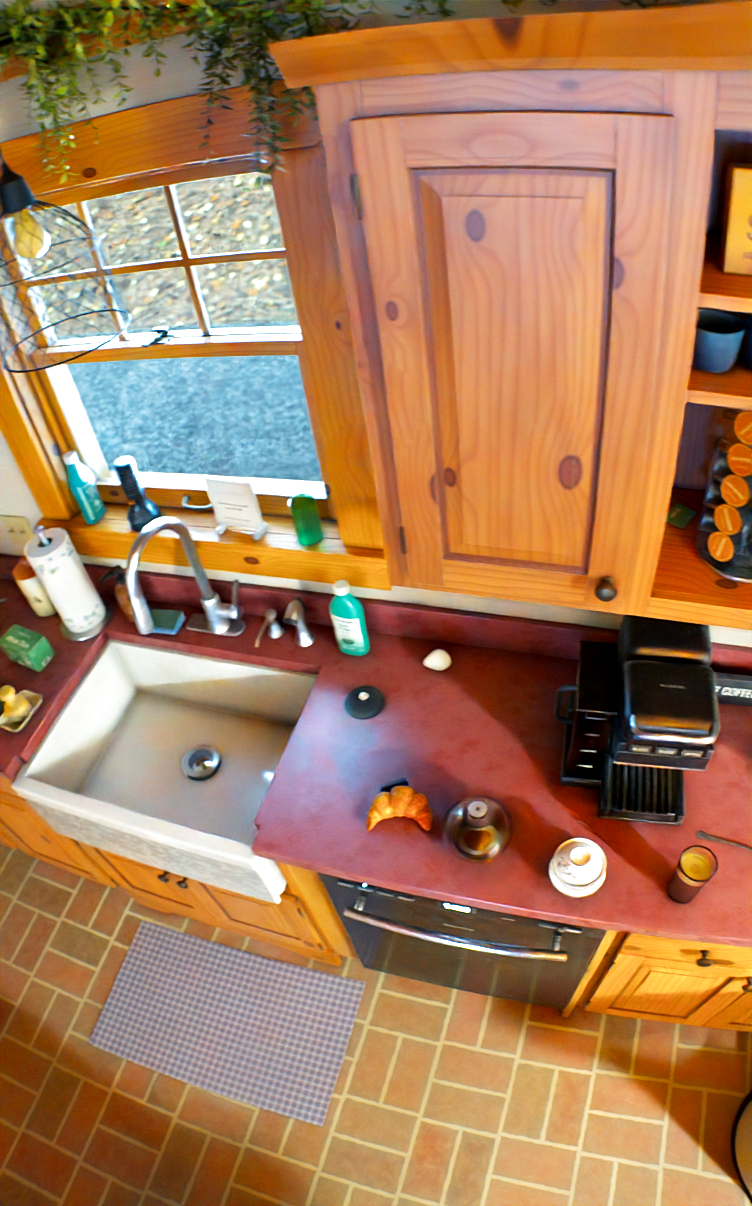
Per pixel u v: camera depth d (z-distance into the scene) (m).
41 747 1.652
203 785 1.788
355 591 1.688
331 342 1.200
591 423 0.842
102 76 0.942
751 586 1.018
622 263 0.680
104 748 1.902
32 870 2.349
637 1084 1.634
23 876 2.333
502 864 1.275
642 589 1.024
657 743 1.107
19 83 0.975
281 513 1.658
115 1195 1.558
